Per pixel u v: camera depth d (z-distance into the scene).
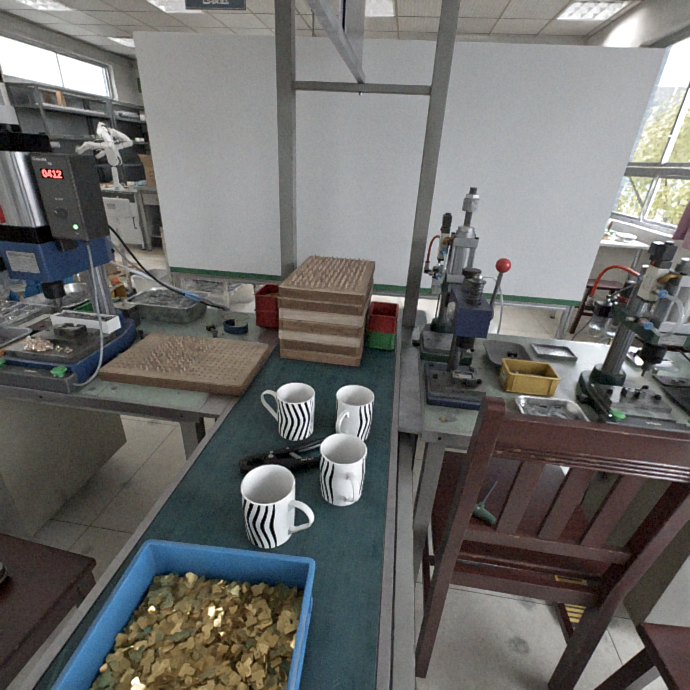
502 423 0.642
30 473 1.236
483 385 0.933
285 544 0.573
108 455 1.589
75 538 1.365
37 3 4.882
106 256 1.019
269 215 1.665
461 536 0.800
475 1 4.054
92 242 0.968
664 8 3.474
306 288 0.994
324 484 0.636
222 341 1.102
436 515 0.995
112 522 1.431
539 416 0.642
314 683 0.424
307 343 1.068
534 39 5.045
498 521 0.784
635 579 0.789
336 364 1.080
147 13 4.997
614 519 0.729
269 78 1.444
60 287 0.924
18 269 0.856
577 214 1.525
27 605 0.752
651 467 0.642
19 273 0.861
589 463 0.657
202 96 1.496
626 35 4.066
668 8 3.417
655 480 1.094
